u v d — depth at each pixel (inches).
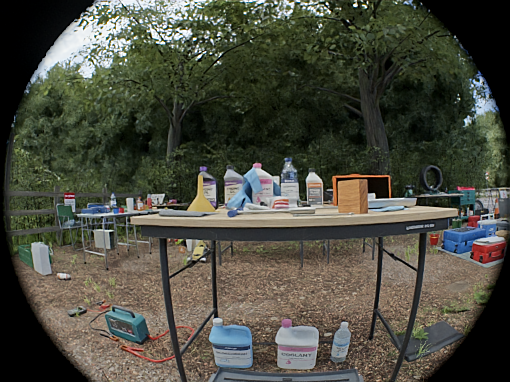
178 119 284.70
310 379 29.49
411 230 21.18
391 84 305.30
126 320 38.59
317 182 41.41
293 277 90.64
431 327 35.20
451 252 87.65
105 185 209.60
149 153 445.48
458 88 220.11
